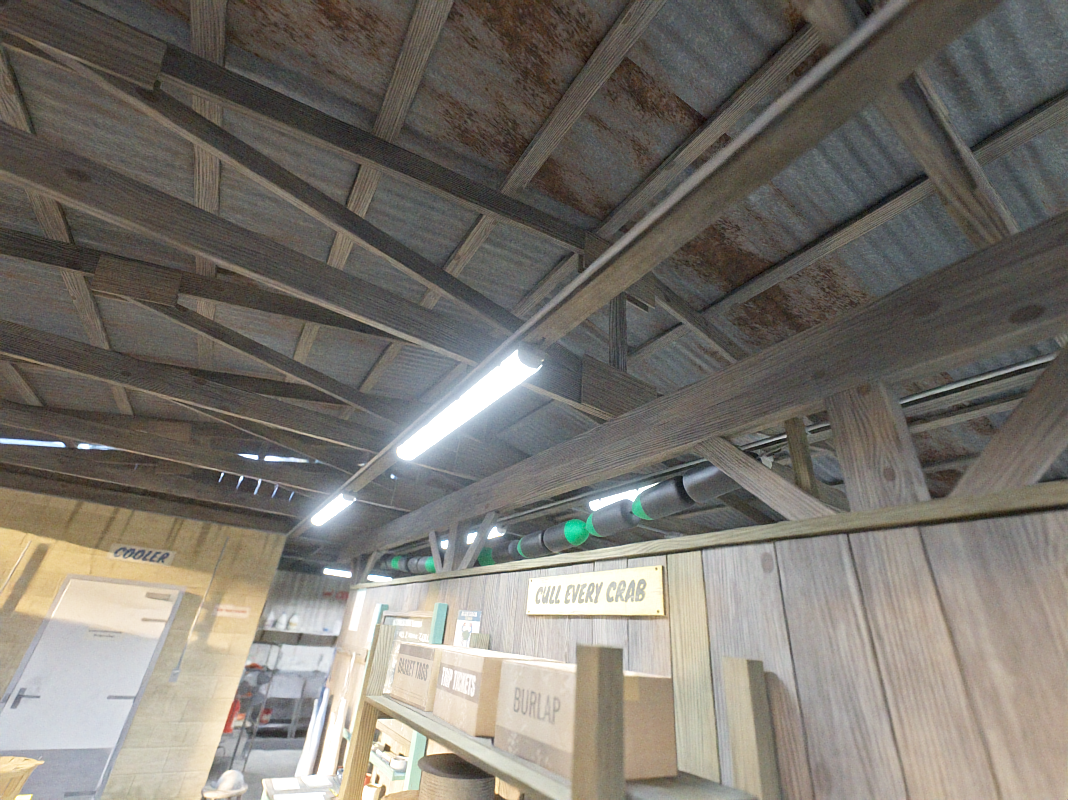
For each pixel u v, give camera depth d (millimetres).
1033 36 1528
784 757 1040
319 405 4405
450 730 1337
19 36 1206
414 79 1607
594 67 1617
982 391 1512
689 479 1678
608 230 2391
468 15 1478
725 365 3141
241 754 6074
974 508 894
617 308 2299
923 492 1034
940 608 901
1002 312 986
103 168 1213
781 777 1032
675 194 975
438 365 3804
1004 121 1727
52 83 1567
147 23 1429
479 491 2925
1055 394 891
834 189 2066
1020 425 919
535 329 1412
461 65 1618
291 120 1596
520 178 2038
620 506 1949
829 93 762
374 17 1460
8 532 4374
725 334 2924
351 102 1717
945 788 818
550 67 1651
